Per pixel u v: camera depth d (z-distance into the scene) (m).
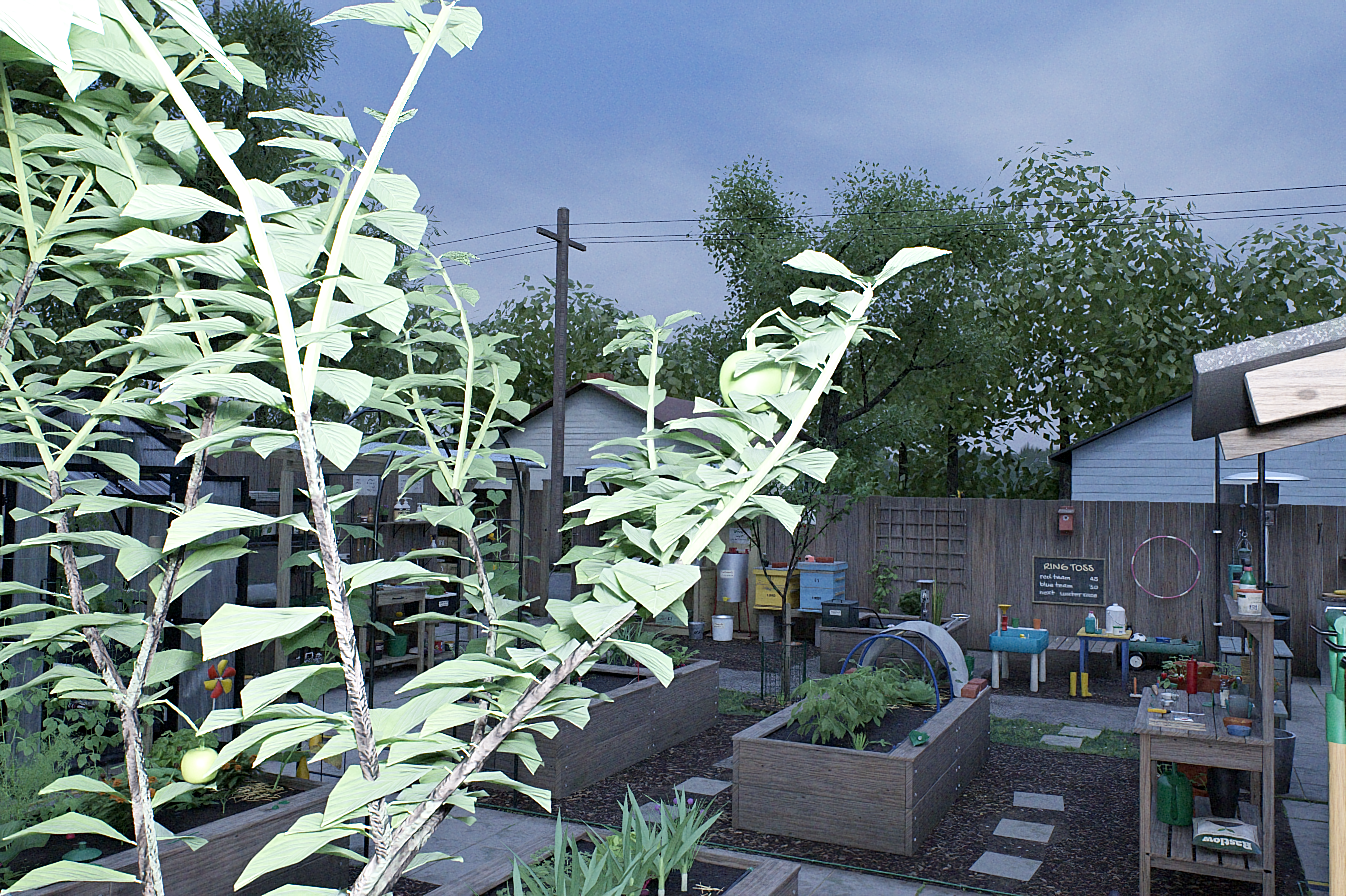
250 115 0.553
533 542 15.666
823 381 0.629
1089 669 11.258
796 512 0.767
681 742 7.987
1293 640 11.541
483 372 1.226
